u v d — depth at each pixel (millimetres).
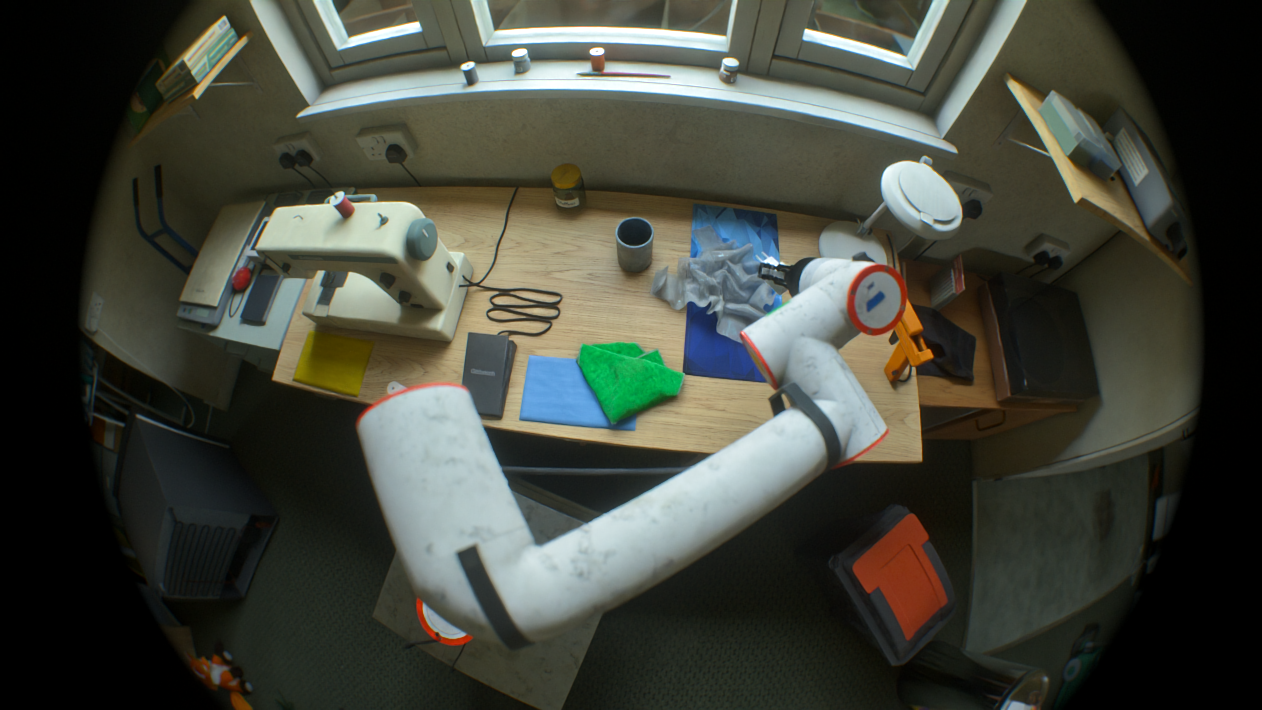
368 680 1059
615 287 863
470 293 856
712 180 956
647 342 817
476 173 998
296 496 1327
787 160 858
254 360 1111
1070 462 875
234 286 835
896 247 1073
